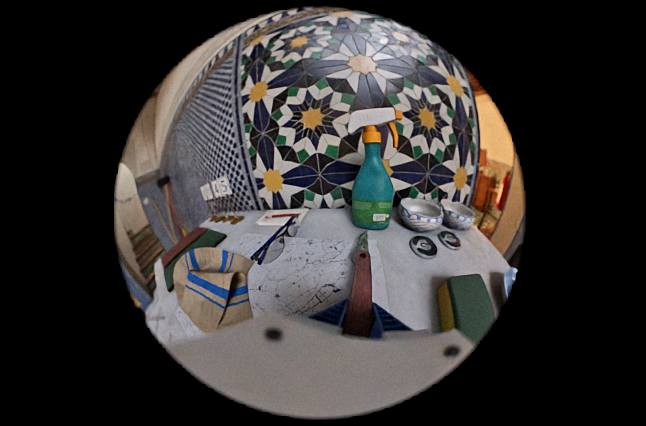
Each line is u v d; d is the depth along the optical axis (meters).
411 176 0.238
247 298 0.113
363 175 0.187
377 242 0.188
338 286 0.127
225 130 0.273
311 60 0.136
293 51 0.117
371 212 0.203
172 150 0.375
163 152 0.421
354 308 0.082
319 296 0.118
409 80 0.112
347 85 0.168
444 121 0.133
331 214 0.303
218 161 0.340
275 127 0.253
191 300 0.080
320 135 0.247
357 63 0.124
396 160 0.232
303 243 0.211
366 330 0.061
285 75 0.168
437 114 0.132
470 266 0.074
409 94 0.136
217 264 0.164
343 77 0.157
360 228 0.232
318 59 0.133
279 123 0.246
